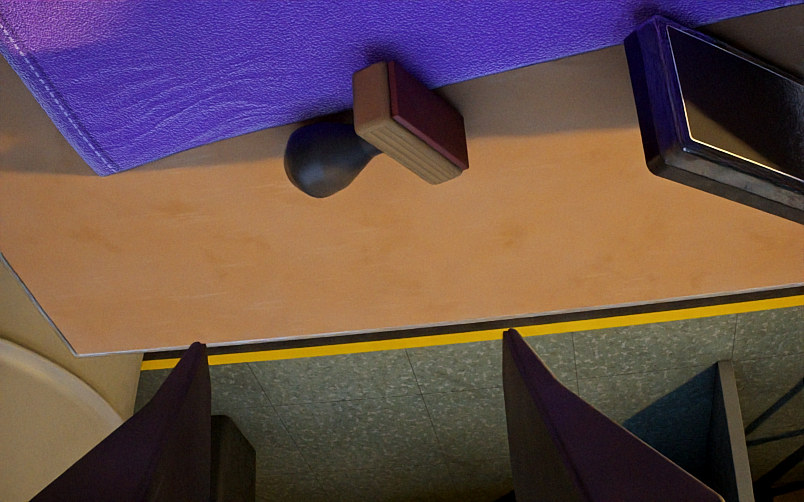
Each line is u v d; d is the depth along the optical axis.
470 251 0.490
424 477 2.319
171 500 0.175
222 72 0.401
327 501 2.435
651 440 2.172
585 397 2.030
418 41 0.388
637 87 0.356
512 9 0.374
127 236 0.487
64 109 0.416
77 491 0.157
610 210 0.465
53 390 1.451
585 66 0.398
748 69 0.372
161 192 0.462
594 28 0.380
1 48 0.389
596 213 0.467
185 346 0.562
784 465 2.280
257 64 0.398
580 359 1.921
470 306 0.525
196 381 0.200
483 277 0.506
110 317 0.541
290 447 2.220
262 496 2.426
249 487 2.141
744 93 0.363
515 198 0.460
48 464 1.391
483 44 0.388
